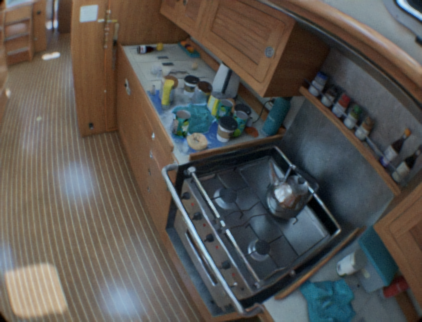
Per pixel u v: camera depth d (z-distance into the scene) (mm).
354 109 752
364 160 808
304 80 898
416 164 597
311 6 343
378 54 302
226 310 952
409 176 630
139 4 1366
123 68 1488
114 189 1751
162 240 1482
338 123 801
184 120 937
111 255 1389
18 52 2447
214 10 959
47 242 1270
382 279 609
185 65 1531
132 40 1579
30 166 1616
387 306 628
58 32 3750
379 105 697
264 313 589
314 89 885
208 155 972
